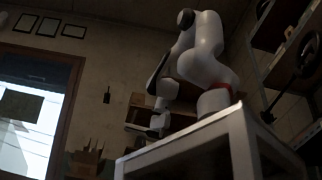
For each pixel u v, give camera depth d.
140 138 1.721
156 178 0.751
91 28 2.588
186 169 0.728
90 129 1.924
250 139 0.465
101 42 2.503
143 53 2.559
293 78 1.020
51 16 2.551
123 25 2.727
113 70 2.330
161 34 2.808
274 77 1.402
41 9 2.567
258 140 0.527
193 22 1.117
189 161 0.687
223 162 0.694
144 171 0.650
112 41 2.550
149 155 0.634
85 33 2.514
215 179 0.792
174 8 2.641
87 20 2.647
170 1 2.579
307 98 1.475
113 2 2.594
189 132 0.575
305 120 1.505
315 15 1.070
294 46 1.224
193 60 0.865
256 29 1.527
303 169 0.701
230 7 2.600
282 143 0.620
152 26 2.818
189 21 1.112
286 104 1.736
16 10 2.478
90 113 2.007
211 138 0.524
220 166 0.715
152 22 2.781
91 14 2.687
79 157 1.085
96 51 2.415
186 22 1.119
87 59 2.328
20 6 2.517
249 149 0.446
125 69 2.374
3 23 2.266
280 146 0.600
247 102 2.292
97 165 1.100
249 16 2.497
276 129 1.795
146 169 0.639
